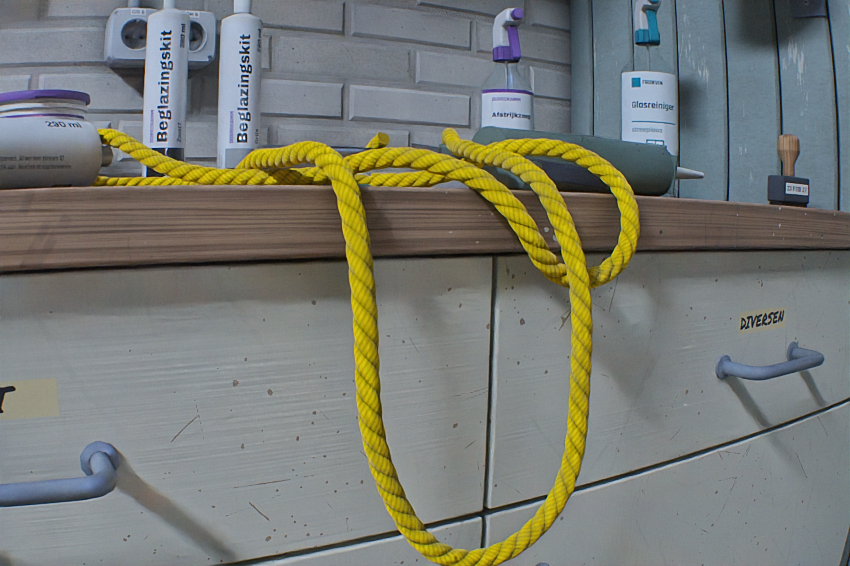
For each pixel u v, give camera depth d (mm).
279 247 362
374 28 1085
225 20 846
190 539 371
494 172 528
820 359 580
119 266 353
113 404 345
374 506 423
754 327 584
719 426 576
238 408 377
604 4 1183
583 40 1236
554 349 475
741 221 536
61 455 334
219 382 370
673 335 532
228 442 376
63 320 329
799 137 888
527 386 468
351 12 1067
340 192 362
